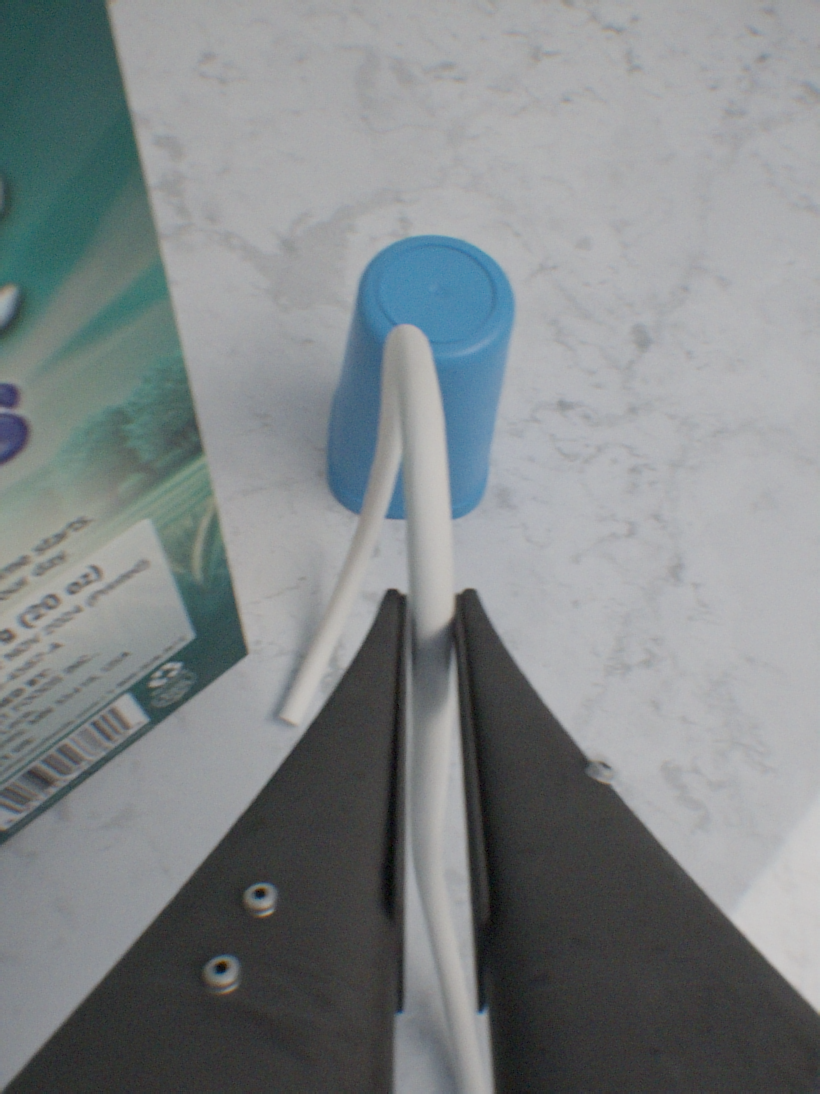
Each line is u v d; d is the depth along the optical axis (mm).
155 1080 84
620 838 112
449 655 169
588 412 392
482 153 443
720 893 320
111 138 117
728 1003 91
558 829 113
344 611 329
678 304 419
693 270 427
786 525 380
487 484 374
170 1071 85
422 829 210
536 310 410
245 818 117
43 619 203
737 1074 84
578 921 100
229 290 398
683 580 365
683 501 379
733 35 493
